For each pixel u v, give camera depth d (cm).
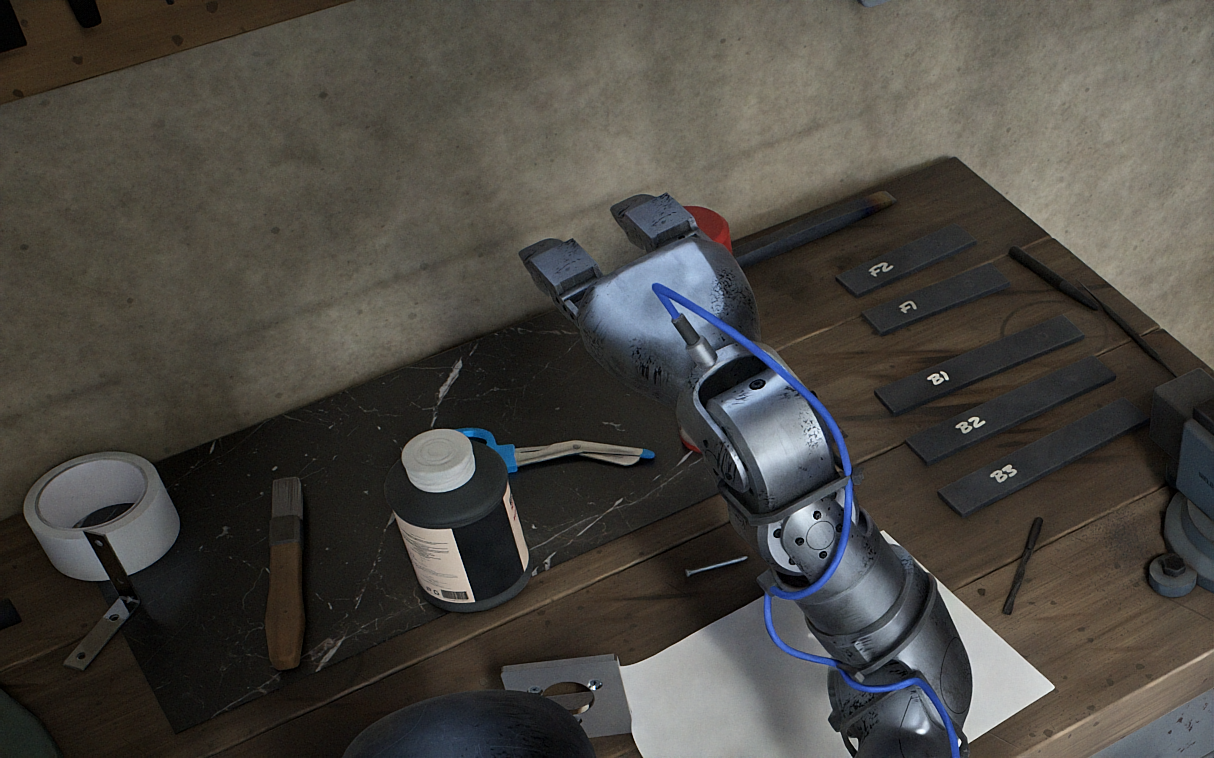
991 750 124.1
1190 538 134.9
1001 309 156.4
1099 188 189.1
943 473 142.6
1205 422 130.1
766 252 159.6
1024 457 143.0
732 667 128.6
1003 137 175.8
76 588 133.1
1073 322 155.4
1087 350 152.9
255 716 125.2
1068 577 135.2
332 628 130.5
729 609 132.6
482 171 143.8
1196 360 152.2
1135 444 145.1
